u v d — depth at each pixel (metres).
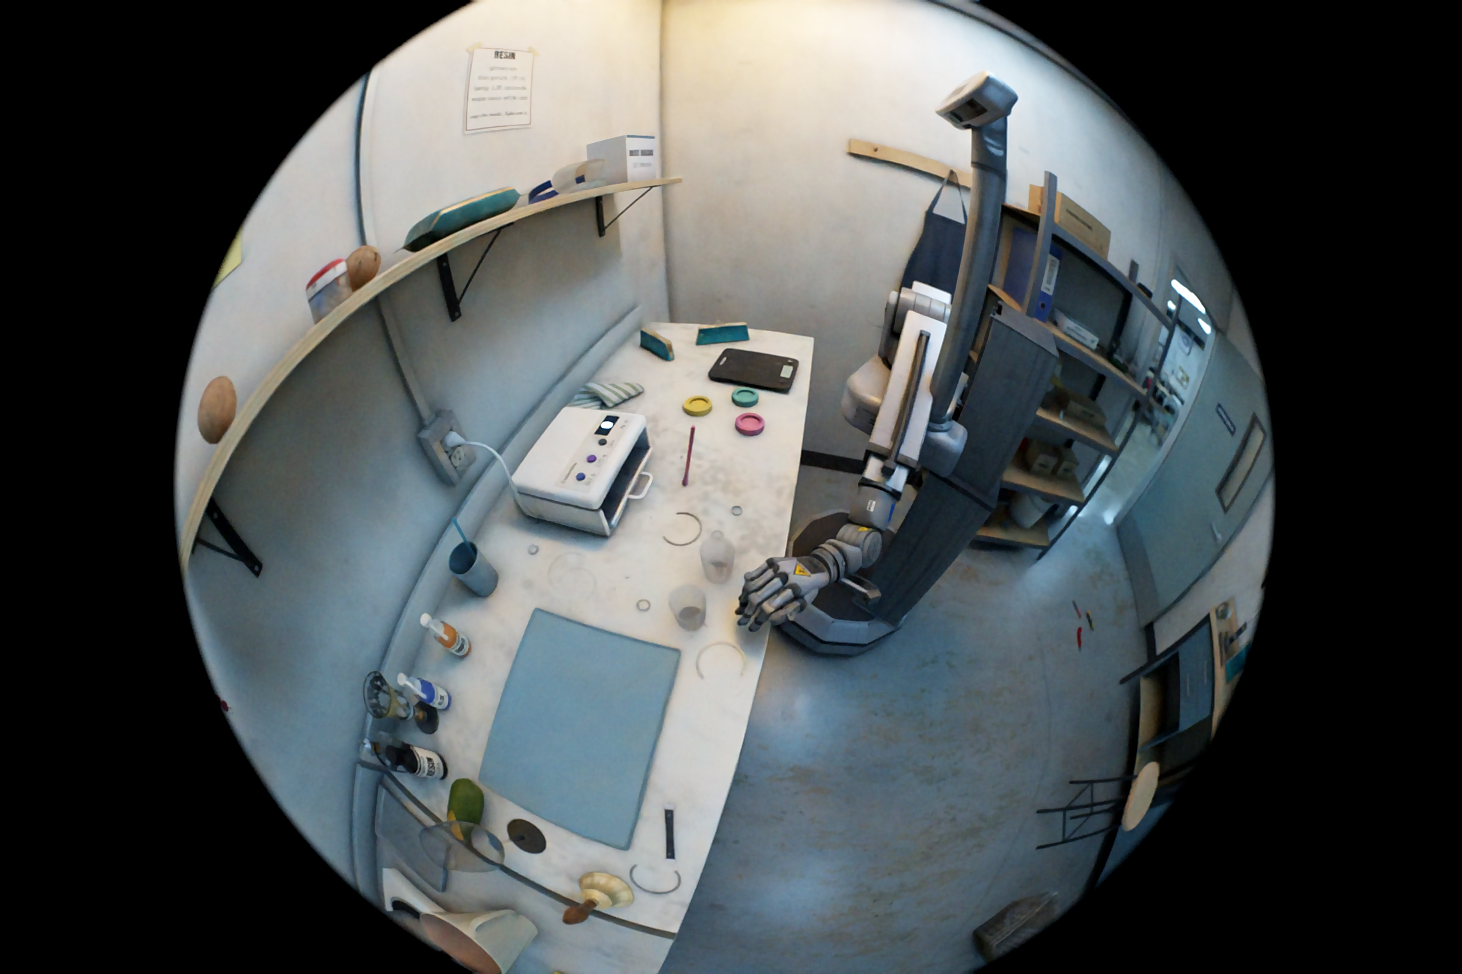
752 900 0.610
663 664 0.509
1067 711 0.912
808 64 0.526
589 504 0.592
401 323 0.371
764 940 0.422
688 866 0.283
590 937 0.136
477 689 0.447
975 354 1.260
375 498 0.395
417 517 0.503
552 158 0.517
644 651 0.522
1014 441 0.578
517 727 0.413
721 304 1.477
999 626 1.341
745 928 0.487
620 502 0.694
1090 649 1.098
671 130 0.873
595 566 0.624
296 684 0.143
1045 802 0.591
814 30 0.352
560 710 0.445
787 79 0.611
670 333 1.192
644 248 1.143
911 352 0.622
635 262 1.116
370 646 0.354
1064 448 1.249
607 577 0.610
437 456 0.501
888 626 1.215
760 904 0.591
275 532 0.169
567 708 0.449
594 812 0.335
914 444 0.589
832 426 1.819
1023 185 0.611
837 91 0.611
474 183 0.366
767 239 1.210
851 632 1.200
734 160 0.962
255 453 0.123
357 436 0.339
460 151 0.278
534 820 0.305
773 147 0.889
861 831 0.811
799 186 1.003
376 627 0.379
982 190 0.285
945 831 0.709
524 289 0.659
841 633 1.206
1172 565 0.806
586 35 0.234
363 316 0.283
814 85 0.612
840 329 1.433
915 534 0.890
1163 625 0.781
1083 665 1.052
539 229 0.617
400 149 0.151
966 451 0.682
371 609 0.374
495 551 0.634
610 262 0.967
